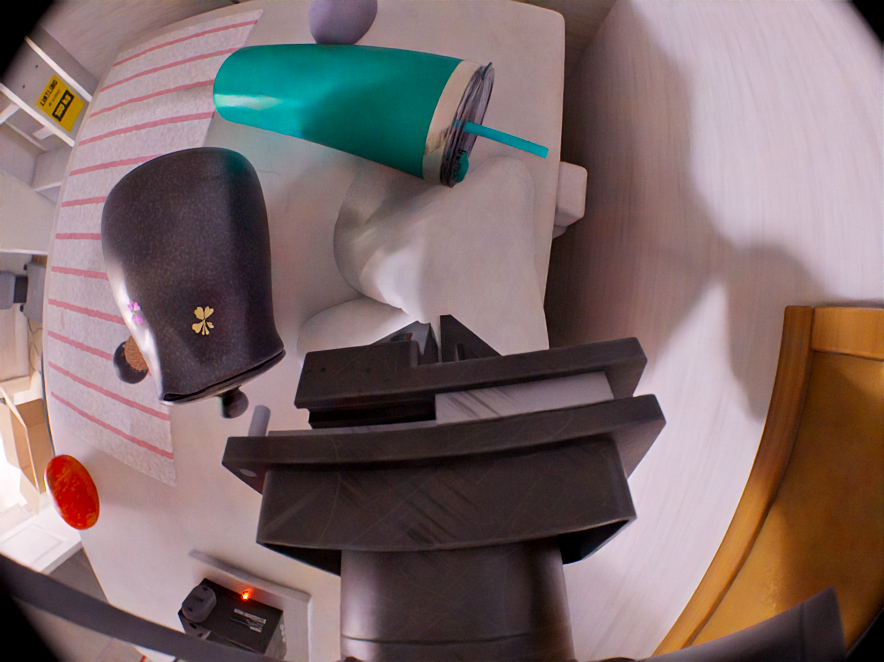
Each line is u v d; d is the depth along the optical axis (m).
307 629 0.261
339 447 0.073
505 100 0.255
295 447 0.074
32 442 0.796
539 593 0.059
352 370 0.088
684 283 0.193
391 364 0.088
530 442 0.069
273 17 0.236
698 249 0.180
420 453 0.071
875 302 0.059
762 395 0.118
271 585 0.265
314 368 0.090
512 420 0.074
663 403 0.199
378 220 0.234
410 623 0.051
